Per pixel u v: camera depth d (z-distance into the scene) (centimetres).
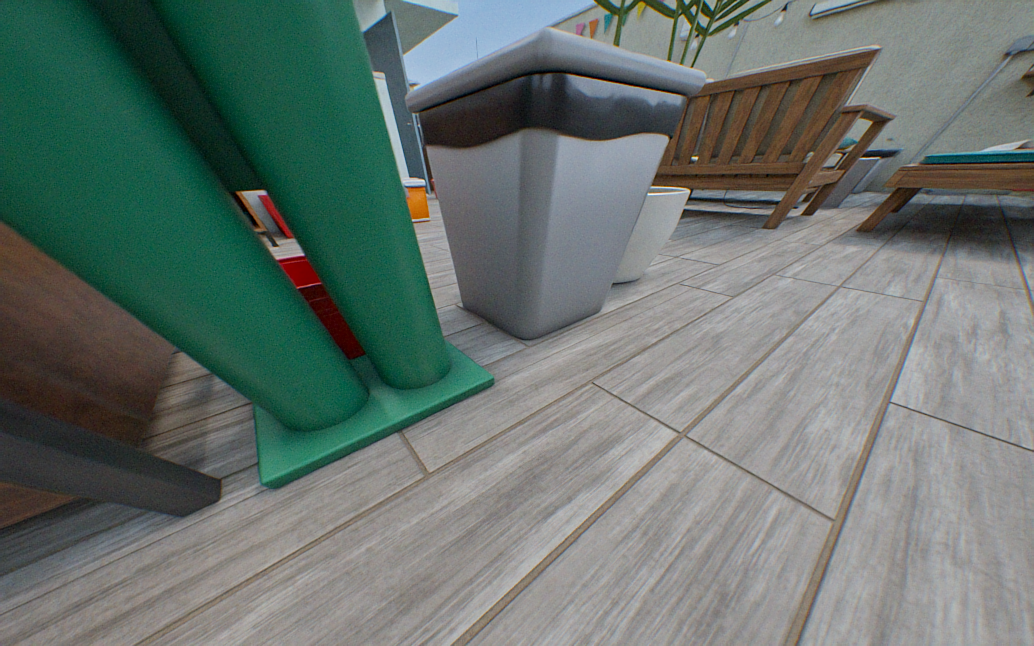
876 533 26.3
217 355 24.1
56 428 20.5
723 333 57.6
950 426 36.4
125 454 24.0
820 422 37.5
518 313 52.3
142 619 22.7
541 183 33.9
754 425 37.4
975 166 95.4
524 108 28.6
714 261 99.2
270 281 24.0
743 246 115.3
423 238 148.1
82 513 30.1
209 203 19.1
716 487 30.5
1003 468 31.3
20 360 21.5
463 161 40.5
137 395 29.7
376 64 334.2
